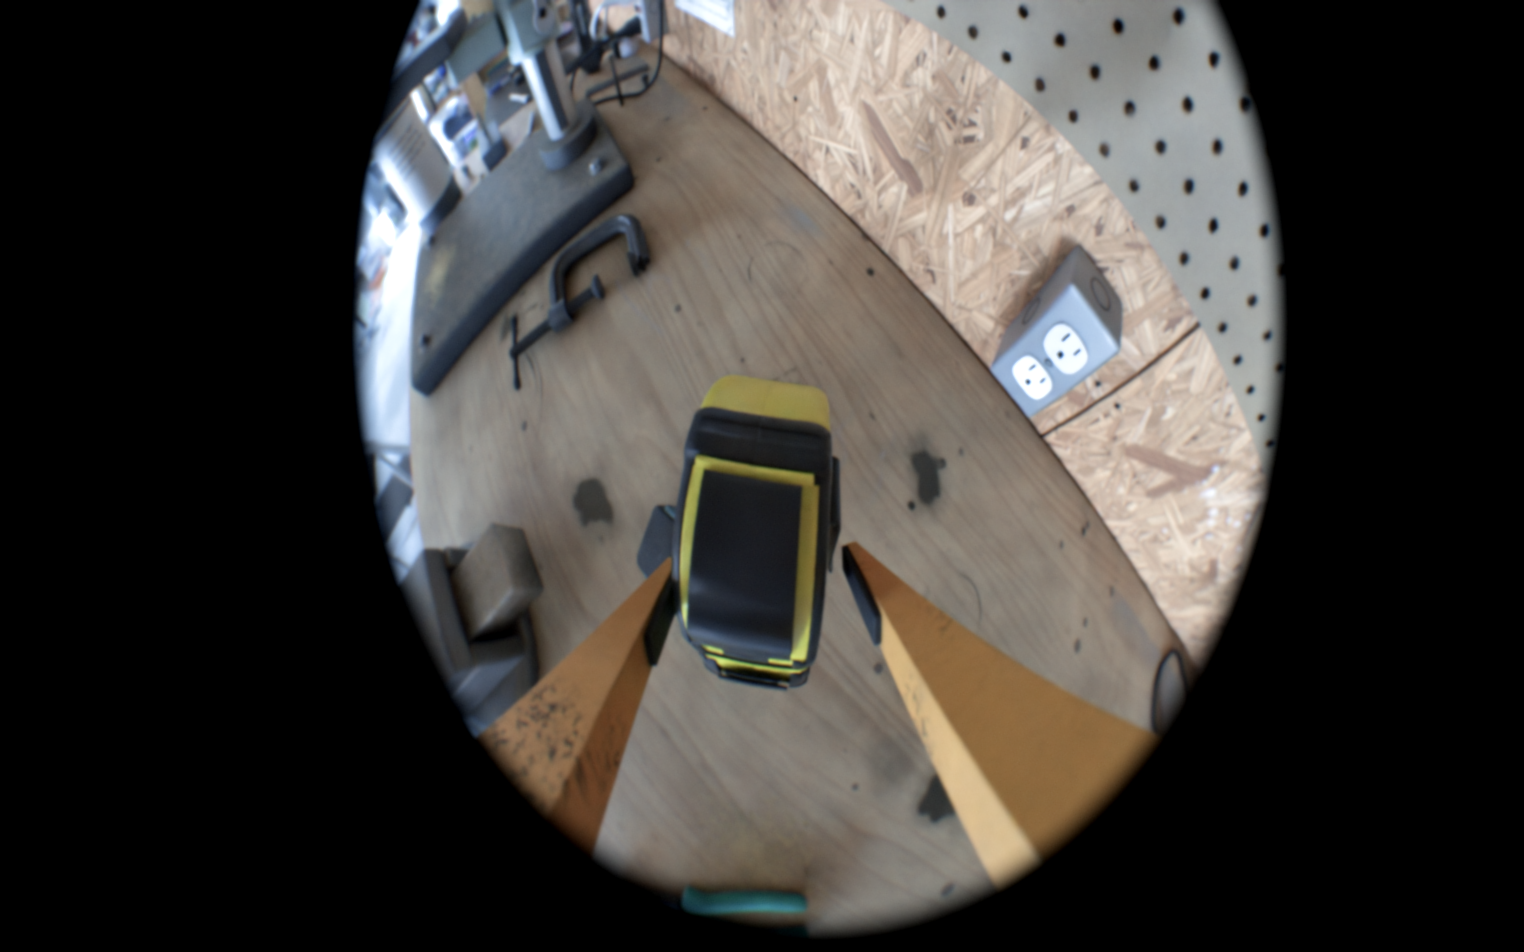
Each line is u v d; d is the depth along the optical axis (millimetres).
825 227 349
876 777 139
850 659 181
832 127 313
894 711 165
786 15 273
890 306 316
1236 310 74
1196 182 80
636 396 241
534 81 224
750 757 139
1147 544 192
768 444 73
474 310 209
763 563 58
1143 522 192
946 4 150
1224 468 104
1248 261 61
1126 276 152
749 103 398
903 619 52
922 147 247
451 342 191
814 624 61
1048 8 108
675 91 447
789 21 275
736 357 271
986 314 276
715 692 158
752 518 62
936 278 307
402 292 954
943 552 222
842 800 129
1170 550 166
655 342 264
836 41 251
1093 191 152
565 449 208
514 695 99
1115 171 120
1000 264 241
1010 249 226
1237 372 79
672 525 151
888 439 258
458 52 127
